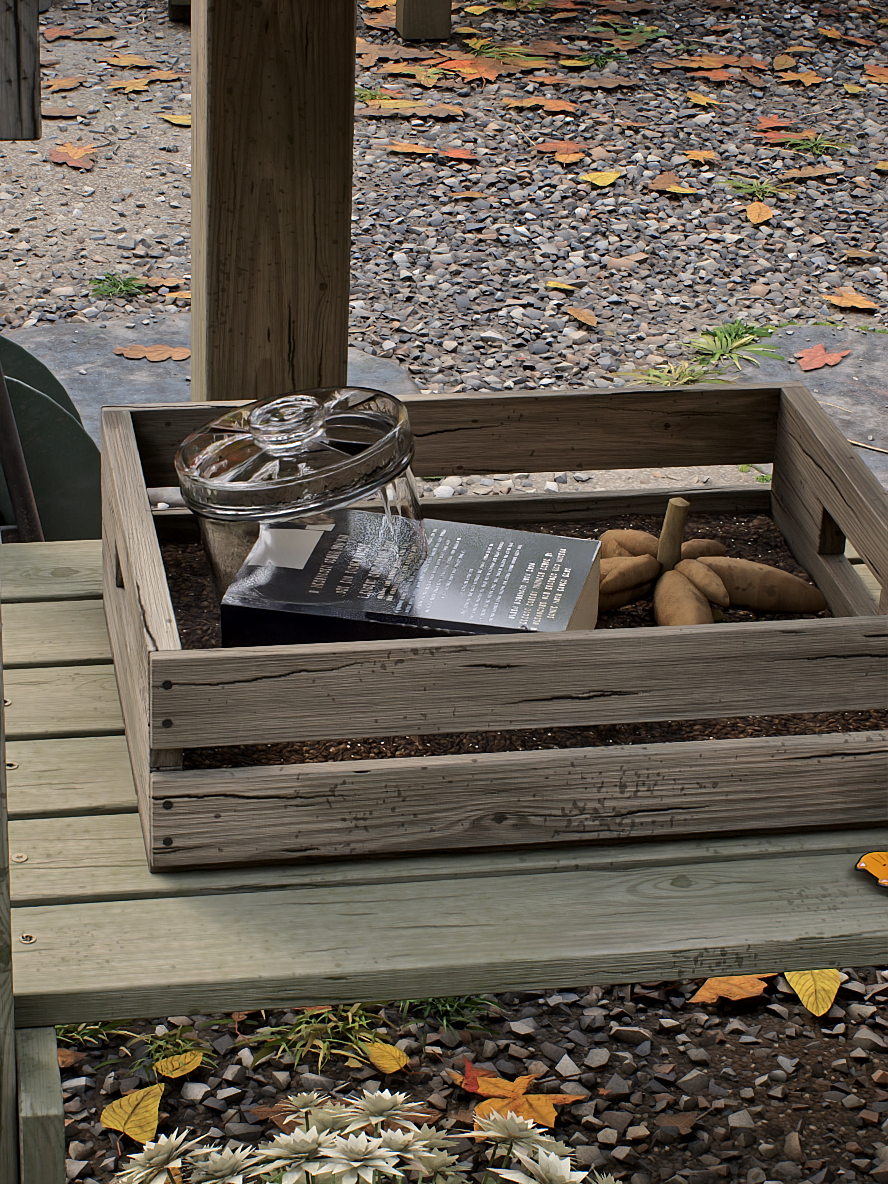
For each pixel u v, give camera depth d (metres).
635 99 3.594
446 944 1.324
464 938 1.329
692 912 1.357
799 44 3.857
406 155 3.355
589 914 1.352
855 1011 1.821
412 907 1.351
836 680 1.379
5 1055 1.232
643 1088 1.742
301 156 1.698
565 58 3.742
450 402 1.598
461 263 3.033
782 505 1.638
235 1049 1.761
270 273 1.727
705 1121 1.714
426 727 1.349
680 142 3.455
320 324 1.747
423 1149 1.115
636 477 2.550
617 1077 1.741
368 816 1.365
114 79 3.578
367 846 1.372
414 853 1.390
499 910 1.352
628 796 1.387
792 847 1.414
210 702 1.322
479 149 3.384
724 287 3.004
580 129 3.471
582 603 1.447
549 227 3.149
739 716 1.378
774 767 1.395
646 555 1.522
